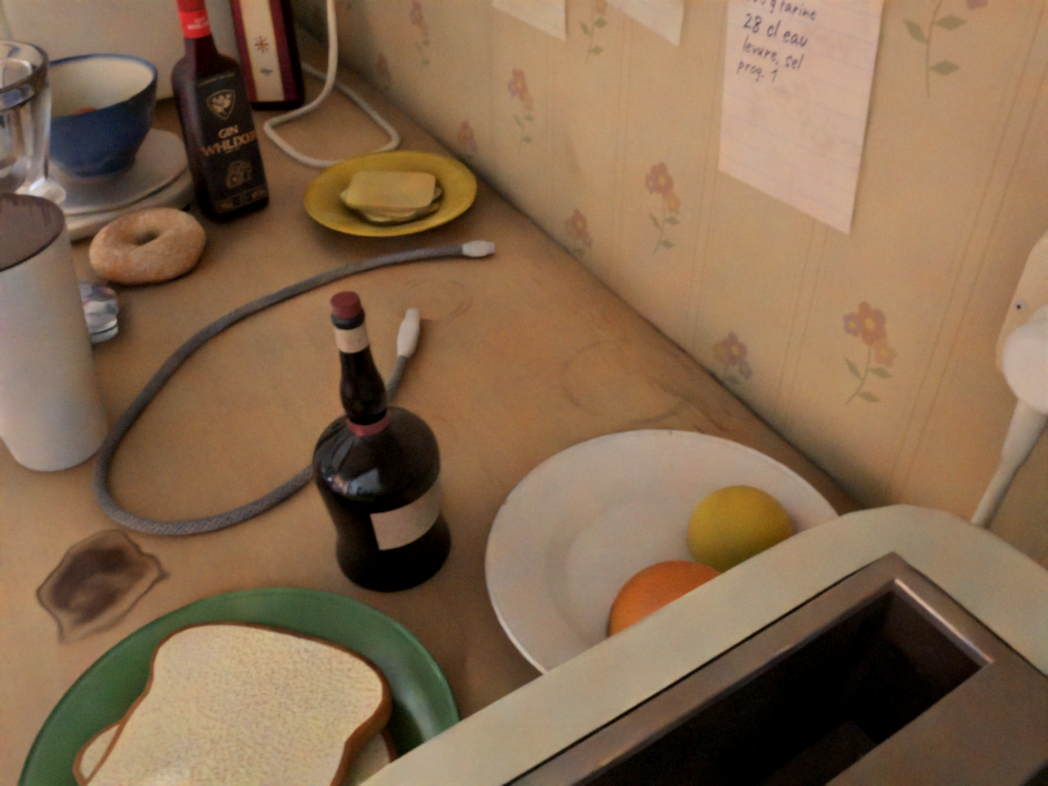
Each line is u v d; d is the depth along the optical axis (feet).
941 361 1.498
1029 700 0.771
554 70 2.206
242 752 1.269
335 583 1.647
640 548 1.671
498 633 1.568
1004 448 1.186
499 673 1.511
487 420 1.960
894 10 1.350
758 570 0.882
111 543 1.716
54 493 1.810
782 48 1.548
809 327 1.745
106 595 1.625
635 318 2.222
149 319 2.233
